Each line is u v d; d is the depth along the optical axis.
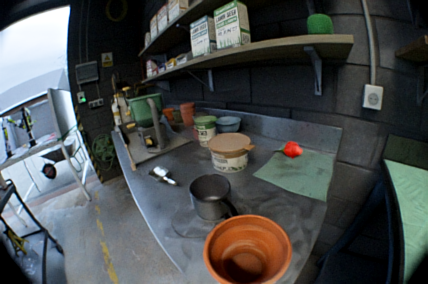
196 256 0.200
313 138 0.521
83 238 0.737
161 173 0.460
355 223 0.375
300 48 0.321
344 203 0.469
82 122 1.336
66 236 0.666
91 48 1.193
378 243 0.289
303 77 0.498
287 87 0.565
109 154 1.553
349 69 0.350
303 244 0.189
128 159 0.580
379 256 0.258
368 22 0.211
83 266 0.477
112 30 1.312
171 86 1.299
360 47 0.286
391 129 0.273
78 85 1.205
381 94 0.260
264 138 0.683
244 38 0.419
